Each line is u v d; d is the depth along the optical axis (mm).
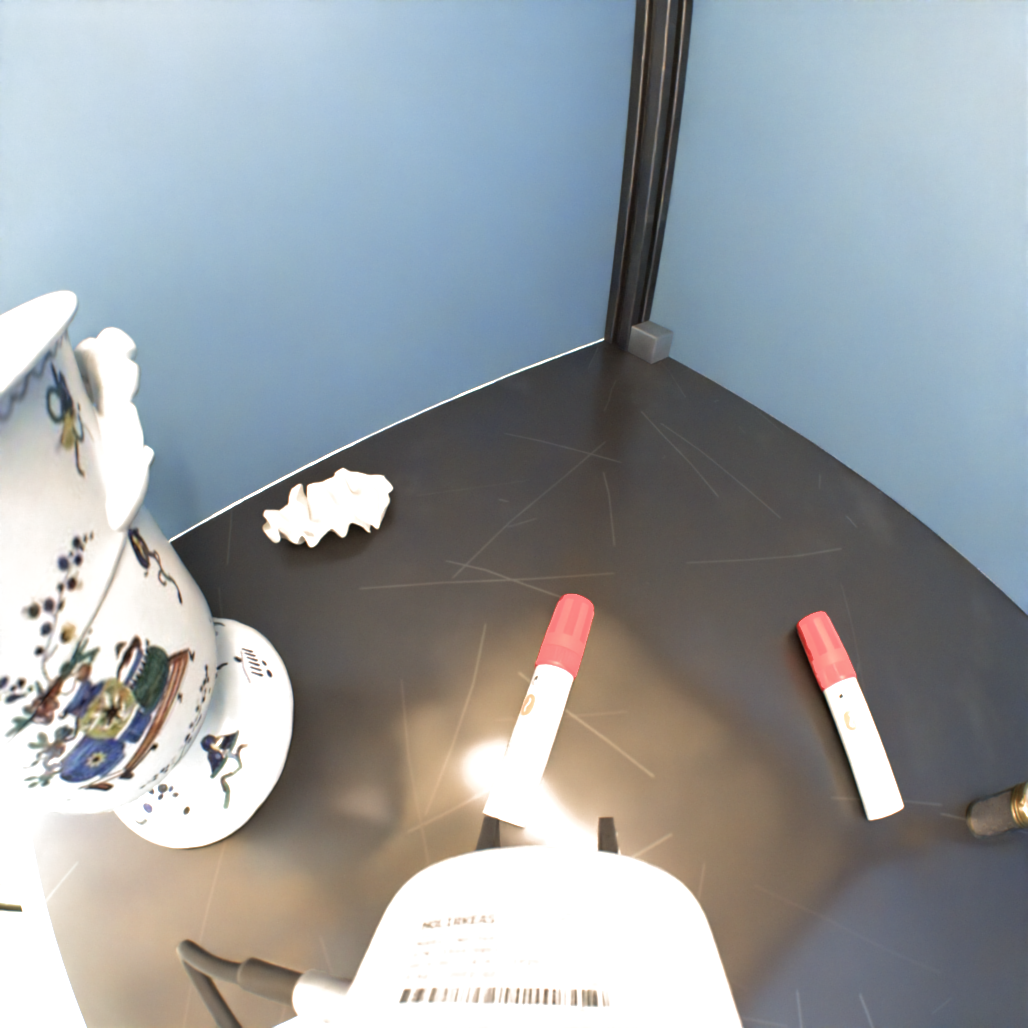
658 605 294
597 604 295
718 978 51
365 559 319
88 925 135
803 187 284
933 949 127
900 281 263
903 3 119
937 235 218
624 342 515
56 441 87
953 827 173
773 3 188
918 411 304
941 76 139
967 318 231
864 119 207
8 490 69
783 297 361
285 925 163
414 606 294
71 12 71
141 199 174
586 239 418
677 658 268
